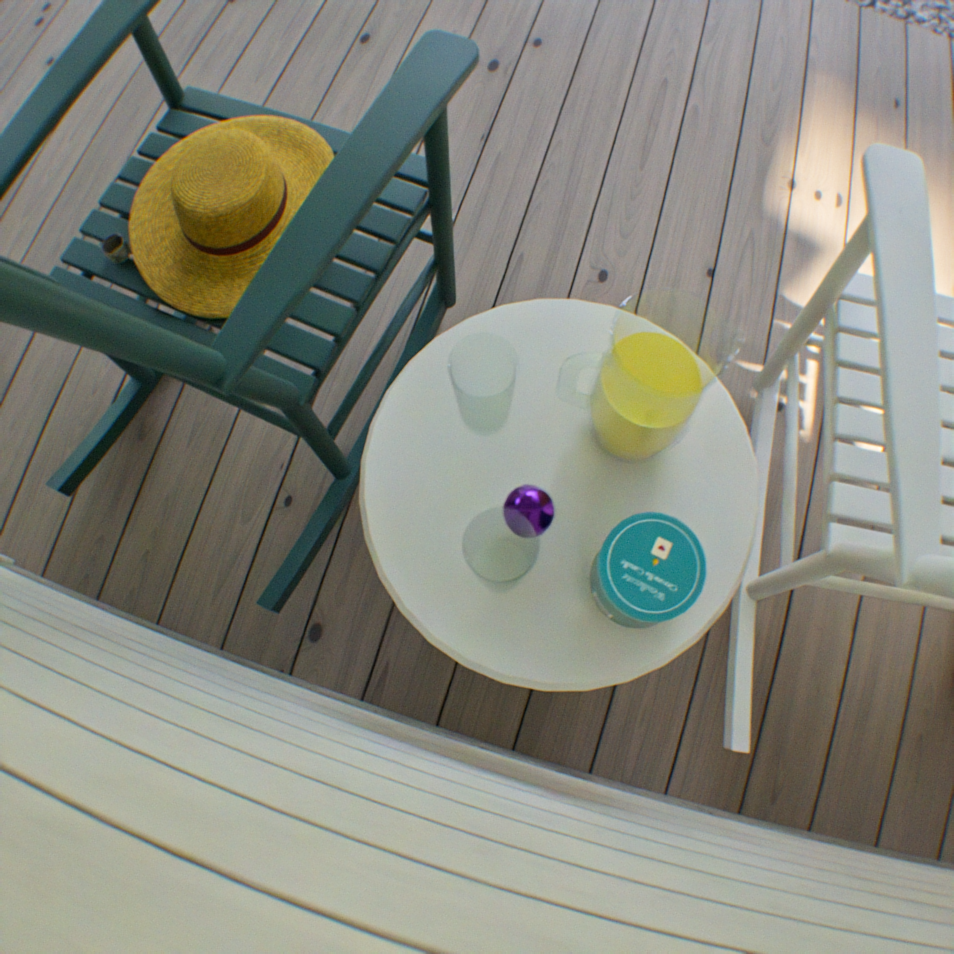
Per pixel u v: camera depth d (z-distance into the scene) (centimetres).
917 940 40.5
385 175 86.8
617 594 73.0
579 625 81.7
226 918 18.3
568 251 156.8
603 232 157.9
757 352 149.2
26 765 24.3
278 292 82.7
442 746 99.3
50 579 141.4
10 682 36.8
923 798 124.0
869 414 99.7
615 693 132.3
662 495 85.3
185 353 71.5
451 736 118.0
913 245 82.1
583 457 86.8
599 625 81.6
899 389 77.1
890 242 82.2
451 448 87.6
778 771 127.1
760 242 156.3
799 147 163.5
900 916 49.4
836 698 130.1
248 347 81.0
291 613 138.2
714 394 88.4
